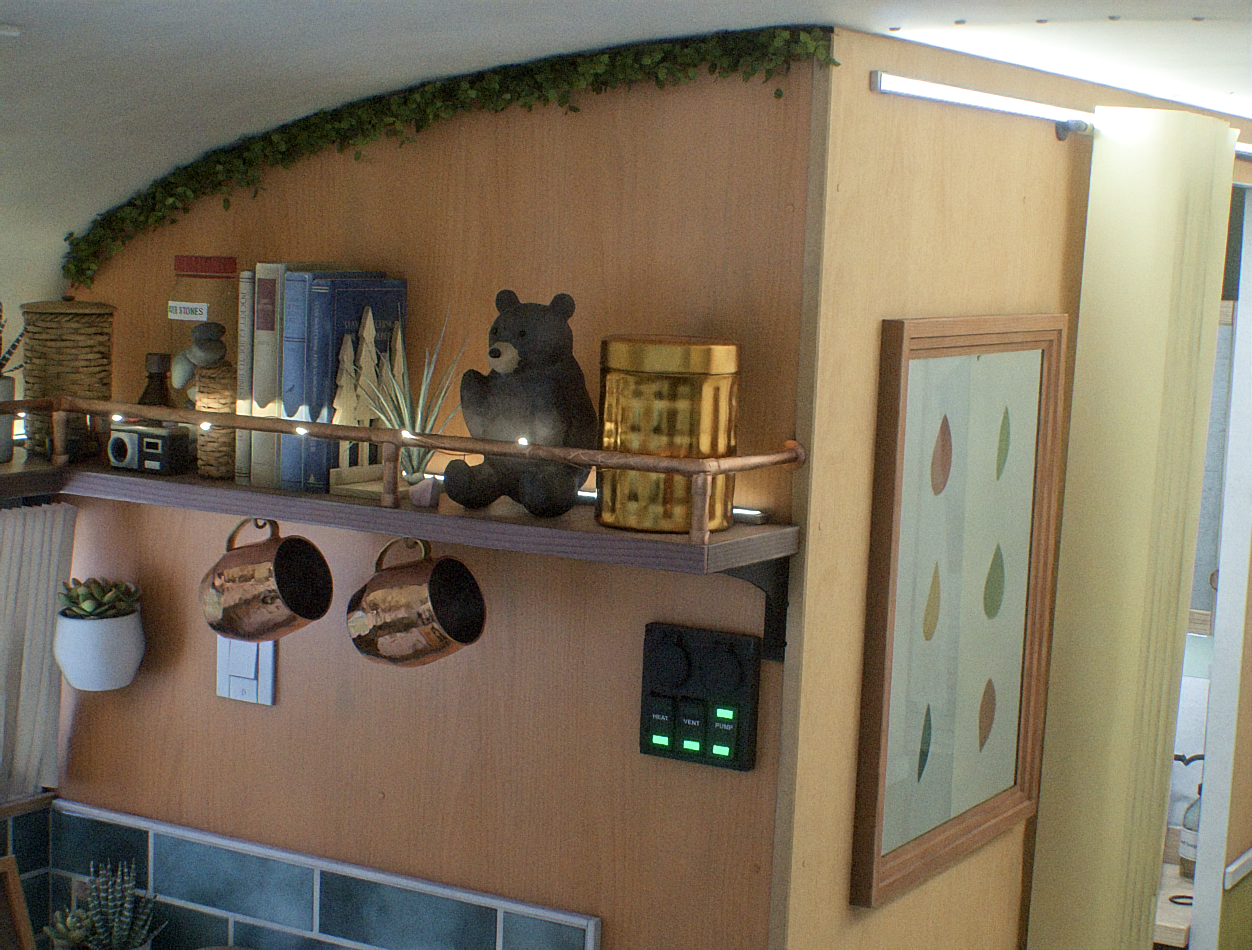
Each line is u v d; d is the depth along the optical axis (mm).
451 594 2022
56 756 2319
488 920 2092
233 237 2181
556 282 2006
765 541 1852
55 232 2202
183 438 2071
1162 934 3246
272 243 2158
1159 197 2321
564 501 1883
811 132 1867
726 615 1953
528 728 2064
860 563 2010
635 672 2003
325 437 1944
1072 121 2322
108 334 2189
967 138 2125
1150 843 2538
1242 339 3132
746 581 1940
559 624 2037
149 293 2239
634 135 1953
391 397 1998
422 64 1927
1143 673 2409
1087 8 1710
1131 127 2326
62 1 1498
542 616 2045
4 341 2253
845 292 1927
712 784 1975
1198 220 2393
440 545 2093
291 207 2143
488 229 2036
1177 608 2497
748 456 1827
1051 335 2325
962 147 2117
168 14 1585
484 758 2091
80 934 2214
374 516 1916
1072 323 2427
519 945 2077
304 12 1630
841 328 1927
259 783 2227
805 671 1925
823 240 1872
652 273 1957
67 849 2349
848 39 1883
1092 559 2390
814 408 1890
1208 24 1789
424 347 2082
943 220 2094
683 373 1807
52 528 2241
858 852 2057
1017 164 2242
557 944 2056
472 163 2038
